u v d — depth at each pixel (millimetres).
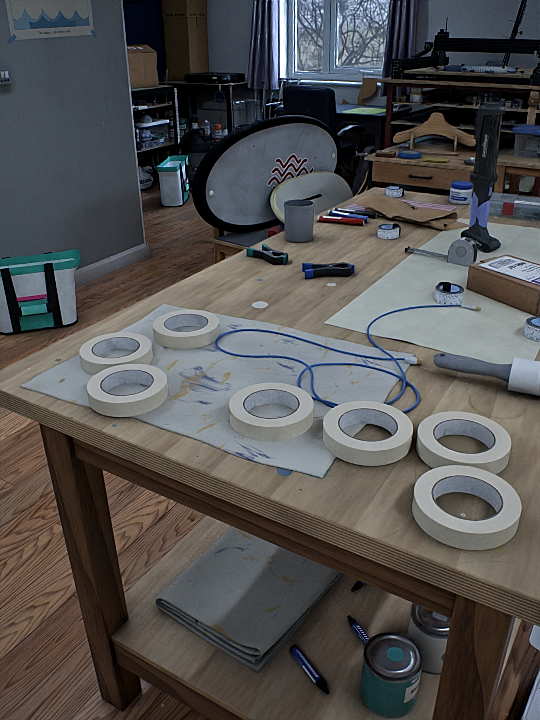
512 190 3340
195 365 1071
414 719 1144
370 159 3303
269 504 777
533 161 2974
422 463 827
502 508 711
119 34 3630
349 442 827
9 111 3151
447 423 872
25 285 3142
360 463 823
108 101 3685
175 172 5282
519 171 2967
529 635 1589
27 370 1064
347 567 854
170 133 6535
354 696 1188
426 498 728
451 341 1139
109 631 1306
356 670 1238
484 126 1482
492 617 742
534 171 2932
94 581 1229
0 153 3167
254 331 1187
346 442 827
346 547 737
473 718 827
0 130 3135
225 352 1108
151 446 868
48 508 2045
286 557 1471
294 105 4853
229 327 1204
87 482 1145
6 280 3092
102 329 1205
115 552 1263
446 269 1465
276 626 1271
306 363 1073
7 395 1002
